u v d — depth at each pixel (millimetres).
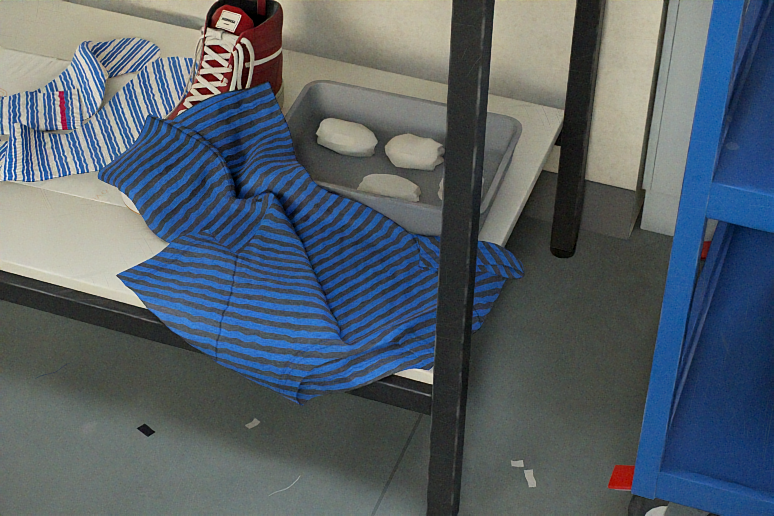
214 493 1847
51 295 1796
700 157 1417
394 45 2142
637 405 1965
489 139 1968
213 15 1925
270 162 1862
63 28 2169
